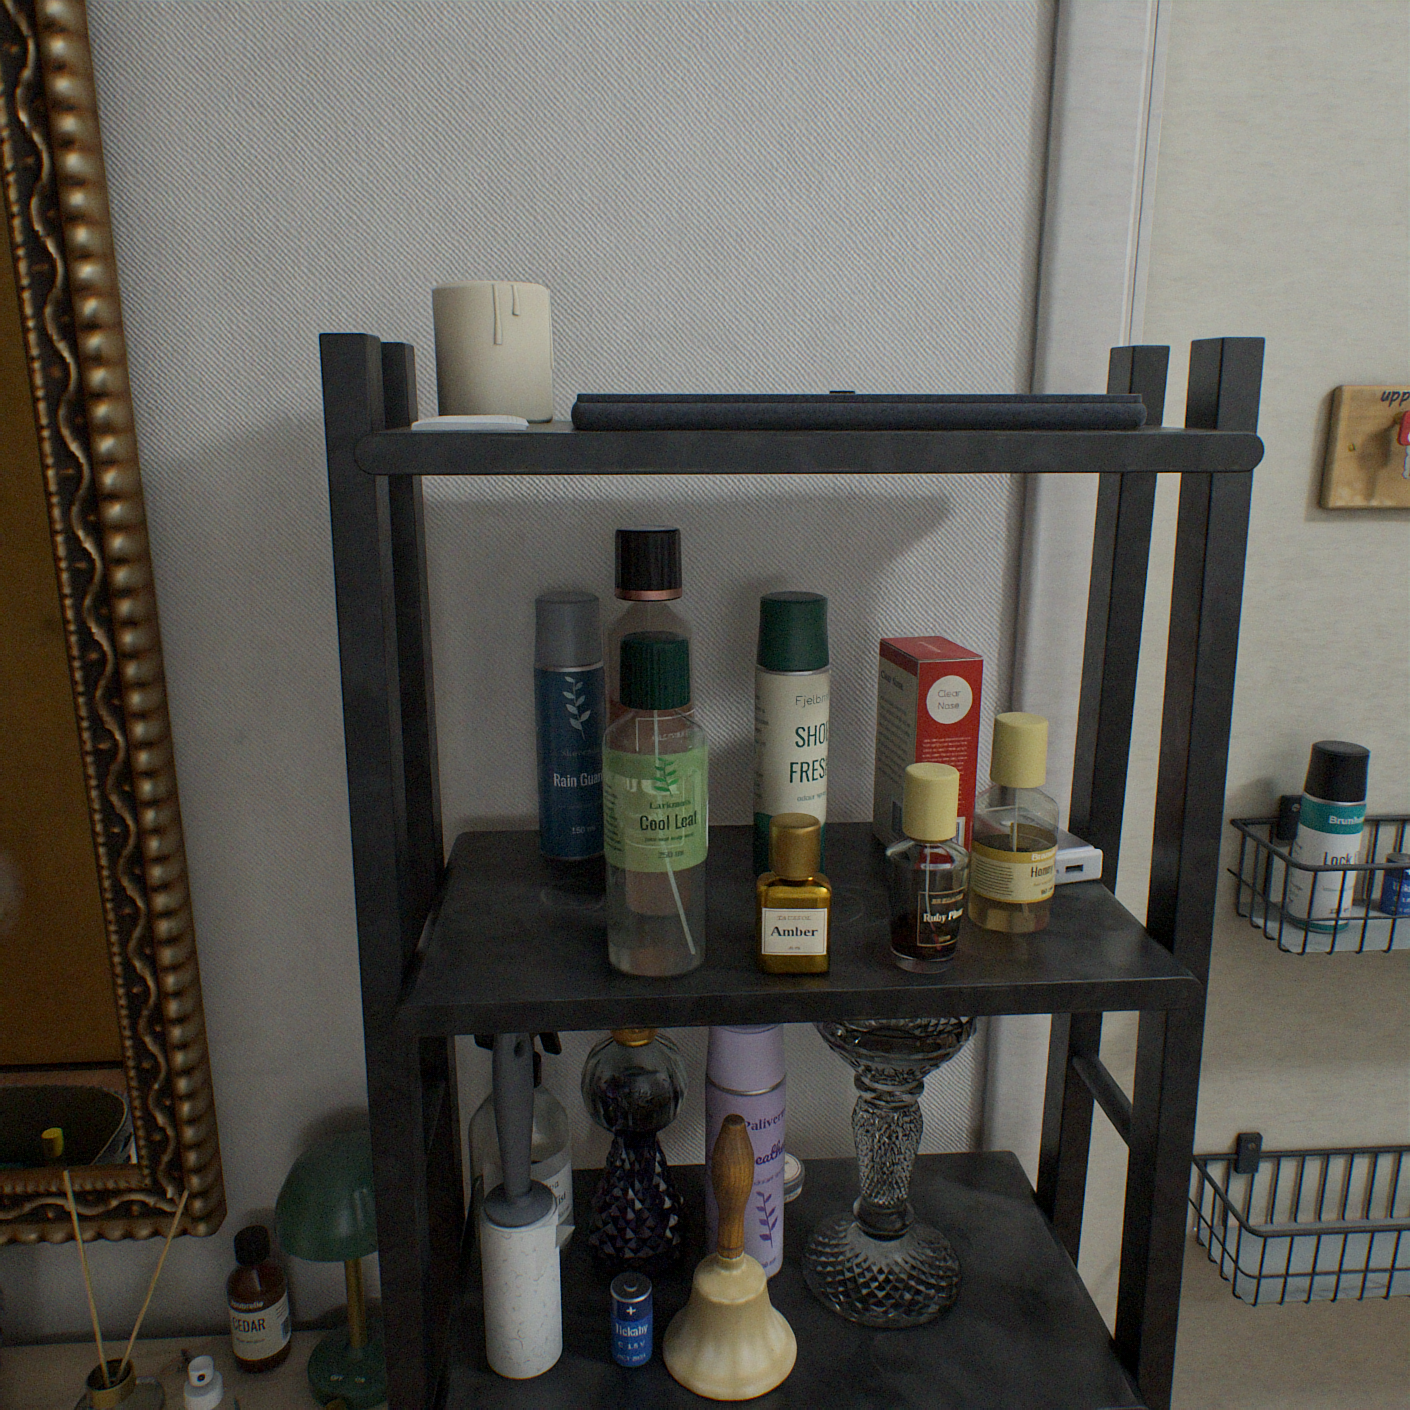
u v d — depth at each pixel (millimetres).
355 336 573
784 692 709
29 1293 957
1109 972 636
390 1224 669
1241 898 1021
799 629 701
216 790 867
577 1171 911
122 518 780
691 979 628
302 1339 958
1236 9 846
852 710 887
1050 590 861
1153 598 949
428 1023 606
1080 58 774
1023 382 837
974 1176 906
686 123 780
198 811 870
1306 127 870
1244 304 898
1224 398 610
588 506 836
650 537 673
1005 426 589
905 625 874
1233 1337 1135
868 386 830
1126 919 700
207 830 874
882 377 829
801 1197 882
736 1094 757
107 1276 959
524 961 648
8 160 727
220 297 785
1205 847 659
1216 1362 1141
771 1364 716
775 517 847
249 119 761
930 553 862
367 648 604
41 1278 955
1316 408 921
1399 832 1016
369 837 623
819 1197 882
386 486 616
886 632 874
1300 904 962
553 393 816
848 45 775
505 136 774
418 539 713
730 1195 702
